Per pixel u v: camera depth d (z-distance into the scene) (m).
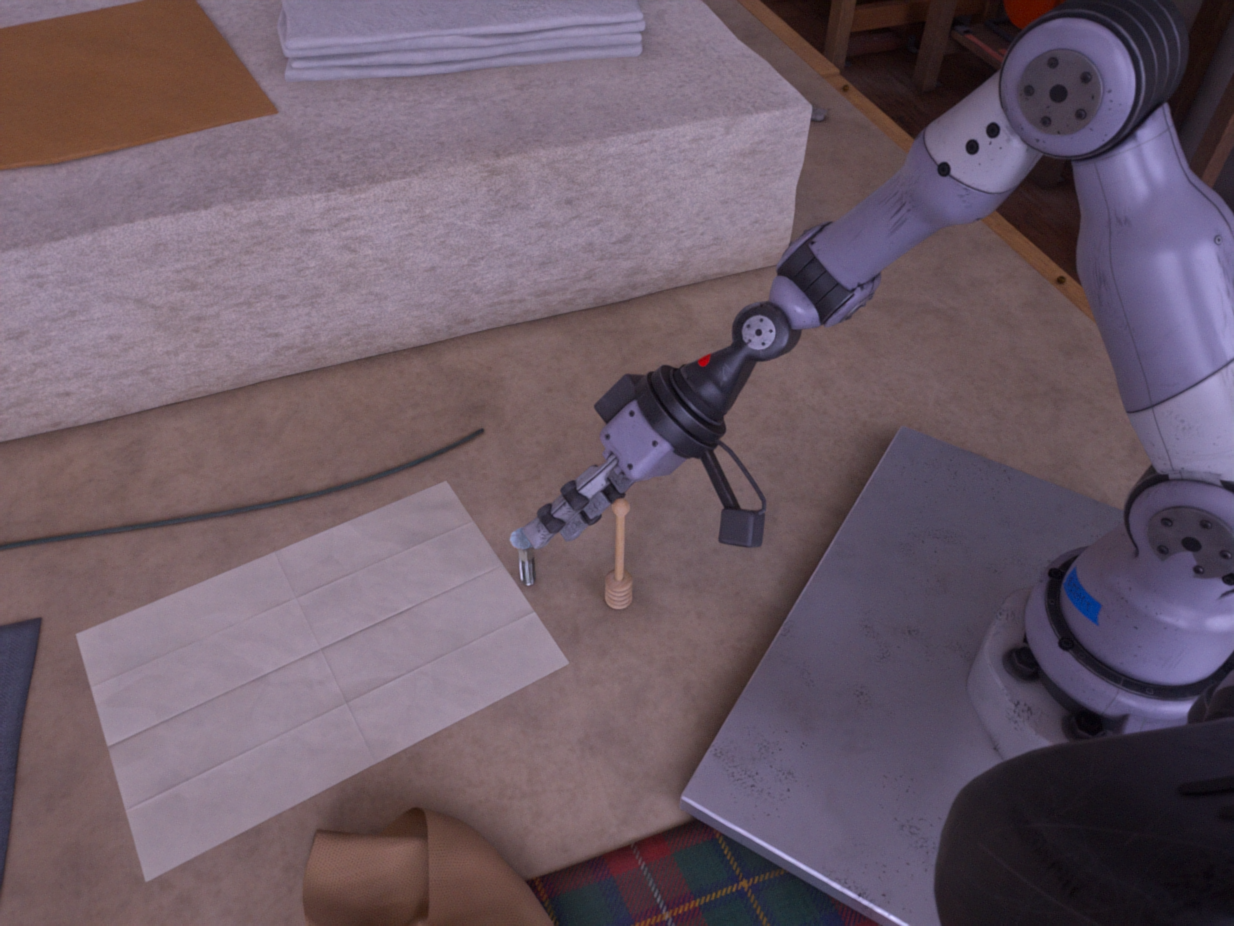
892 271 1.036
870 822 0.602
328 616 0.726
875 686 0.668
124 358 0.835
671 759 0.651
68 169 0.821
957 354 0.943
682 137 0.888
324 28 0.910
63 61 0.947
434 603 0.735
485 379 0.911
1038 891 0.136
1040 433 0.869
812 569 0.762
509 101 0.908
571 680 0.691
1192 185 0.435
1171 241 0.431
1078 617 0.566
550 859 0.604
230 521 0.789
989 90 0.461
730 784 0.618
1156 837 0.131
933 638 0.695
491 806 0.627
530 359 0.932
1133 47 0.402
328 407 0.883
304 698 0.679
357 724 0.666
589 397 0.896
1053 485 0.798
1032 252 1.074
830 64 1.379
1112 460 0.847
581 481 0.670
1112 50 0.403
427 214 0.845
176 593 0.739
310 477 0.823
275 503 0.799
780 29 1.460
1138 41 0.403
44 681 0.687
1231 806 0.135
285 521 0.790
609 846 0.610
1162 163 0.431
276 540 0.776
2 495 0.806
